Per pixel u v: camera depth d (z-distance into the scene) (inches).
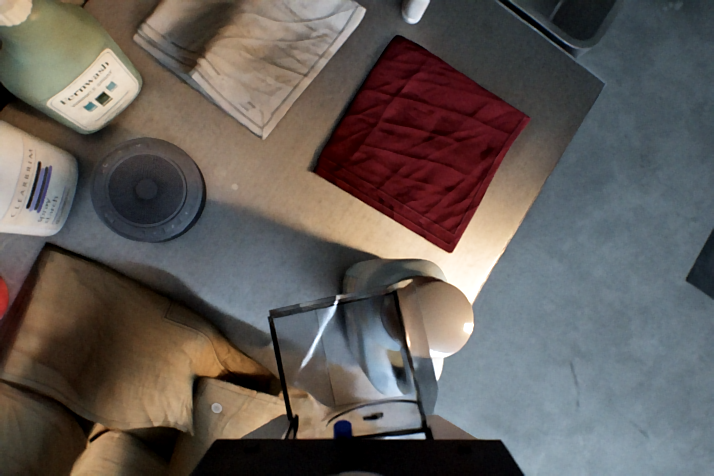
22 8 13.33
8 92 20.62
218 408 19.42
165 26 21.67
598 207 63.93
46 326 20.59
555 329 62.58
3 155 15.53
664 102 65.83
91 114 19.36
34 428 20.41
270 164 22.43
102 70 17.71
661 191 65.44
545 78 24.68
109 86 18.82
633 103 65.09
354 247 22.95
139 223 20.21
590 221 63.70
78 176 21.13
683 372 65.31
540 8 37.59
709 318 66.13
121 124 21.45
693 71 66.65
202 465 7.27
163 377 19.13
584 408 62.95
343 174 22.77
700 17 67.02
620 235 64.33
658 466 64.40
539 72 24.64
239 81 22.06
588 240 63.59
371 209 23.12
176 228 20.48
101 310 20.48
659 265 65.13
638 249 64.70
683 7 66.64
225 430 19.36
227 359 21.53
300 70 22.56
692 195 66.17
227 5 21.72
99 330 20.18
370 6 23.34
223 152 22.11
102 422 18.86
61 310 20.70
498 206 24.12
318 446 7.91
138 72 20.73
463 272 23.76
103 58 17.30
